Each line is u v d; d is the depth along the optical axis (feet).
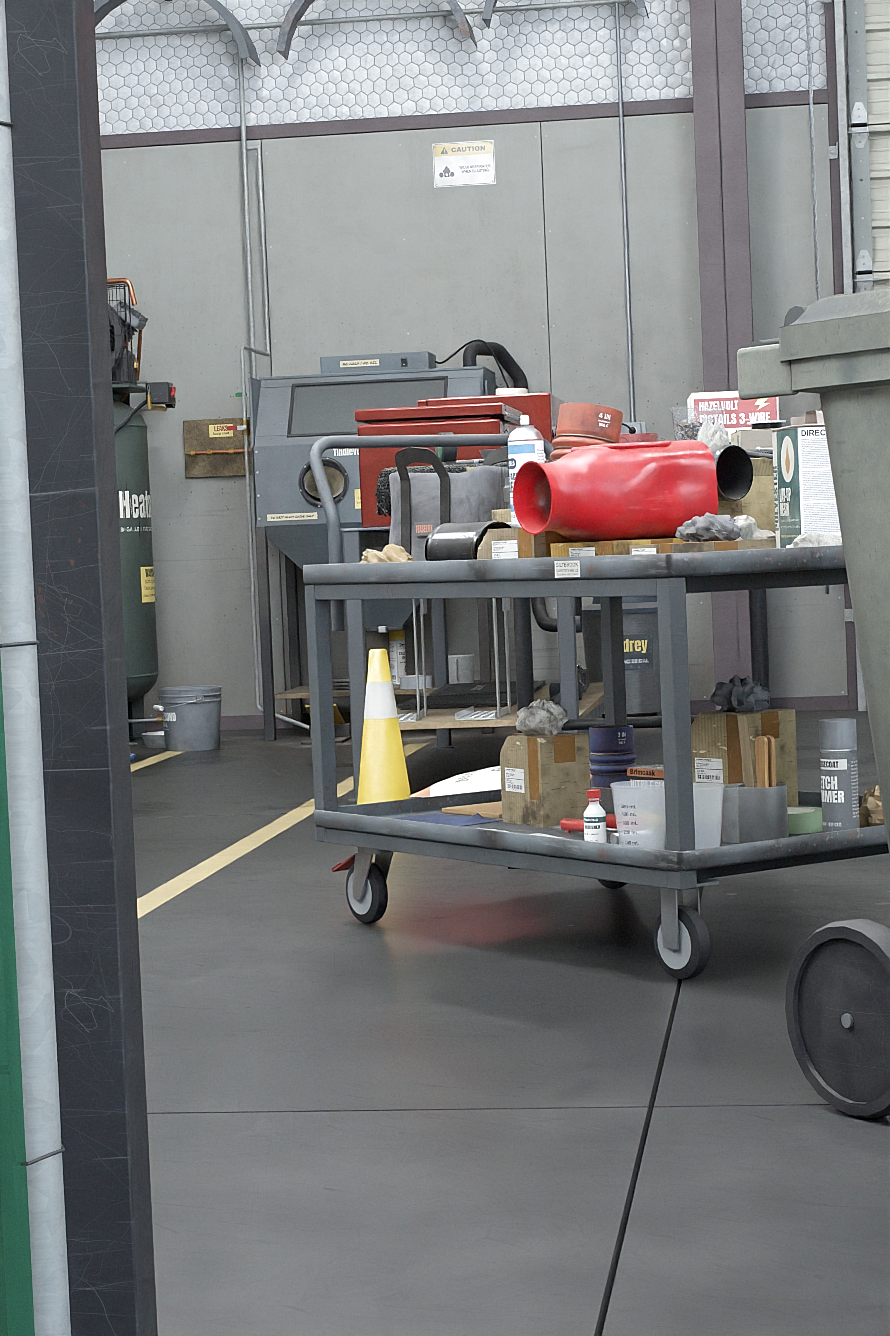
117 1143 5.421
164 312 35.614
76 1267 5.448
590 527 14.578
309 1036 13.116
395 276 35.174
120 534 33.536
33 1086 5.001
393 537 16.898
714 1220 9.293
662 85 34.863
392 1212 9.593
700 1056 12.206
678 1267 8.719
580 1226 9.289
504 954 15.449
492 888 18.398
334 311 35.308
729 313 33.648
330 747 16.889
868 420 10.416
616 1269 8.847
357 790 25.135
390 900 17.999
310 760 30.127
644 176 34.668
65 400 5.349
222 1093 11.825
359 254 35.221
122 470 33.552
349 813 17.117
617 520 14.528
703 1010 13.374
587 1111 11.140
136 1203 5.457
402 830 16.089
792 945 15.334
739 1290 8.426
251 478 35.583
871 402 10.390
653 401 34.816
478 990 14.250
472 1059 12.361
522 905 17.482
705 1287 8.475
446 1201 9.720
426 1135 10.816
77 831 5.396
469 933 16.334
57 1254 5.032
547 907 17.337
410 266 35.140
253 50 34.965
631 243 34.738
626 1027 13.001
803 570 14.702
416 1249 9.077
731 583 14.401
